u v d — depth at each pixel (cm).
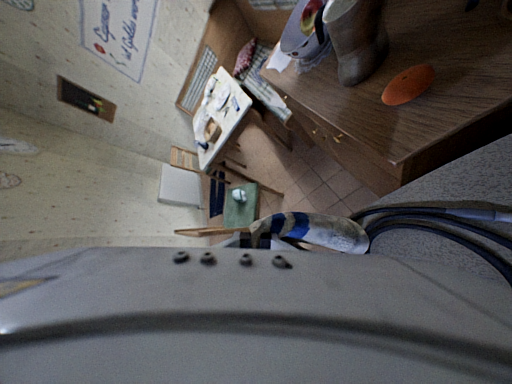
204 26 174.1
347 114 37.5
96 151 206.1
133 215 180.1
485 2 28.4
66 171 170.4
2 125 169.6
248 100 98.8
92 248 7.4
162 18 162.9
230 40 186.1
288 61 60.1
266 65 72.0
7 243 122.2
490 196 19.6
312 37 42.7
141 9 156.5
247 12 159.8
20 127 176.5
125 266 6.0
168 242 185.4
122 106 200.1
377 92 34.3
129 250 7.1
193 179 281.6
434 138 26.4
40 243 128.7
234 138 120.4
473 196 20.1
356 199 103.5
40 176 156.0
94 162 194.4
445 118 26.4
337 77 42.5
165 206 215.9
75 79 175.8
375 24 29.6
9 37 154.7
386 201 24.9
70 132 203.2
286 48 52.7
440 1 32.2
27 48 159.1
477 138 31.8
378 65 35.0
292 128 113.7
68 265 6.2
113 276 5.4
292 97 53.5
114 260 6.4
